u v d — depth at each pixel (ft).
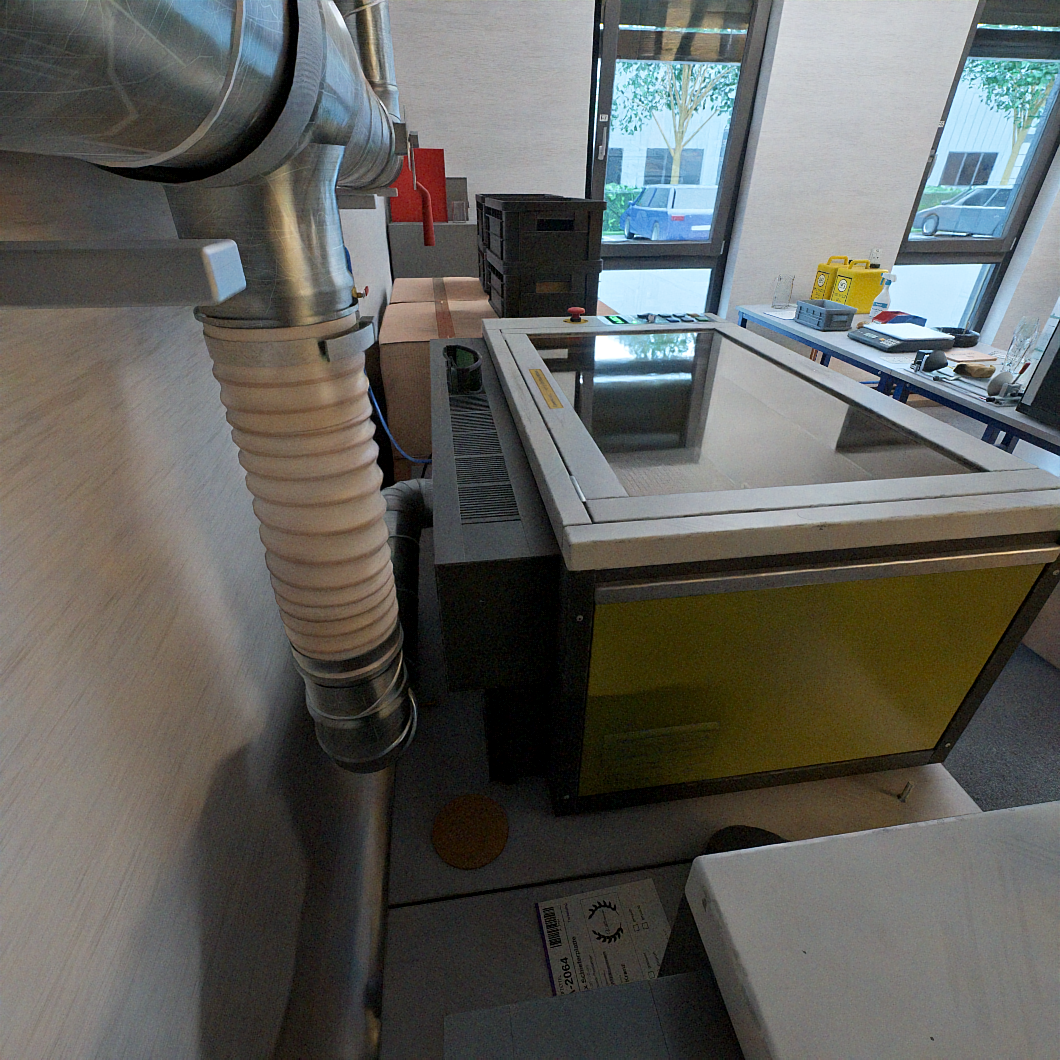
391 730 1.951
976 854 0.908
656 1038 0.801
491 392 3.218
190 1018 1.372
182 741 1.434
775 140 11.307
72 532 1.079
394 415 5.467
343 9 3.479
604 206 5.126
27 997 0.892
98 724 1.113
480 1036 0.802
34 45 0.347
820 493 1.951
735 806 2.538
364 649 1.711
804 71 10.767
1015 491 1.981
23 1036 0.879
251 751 1.882
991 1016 0.732
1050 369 6.338
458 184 9.803
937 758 2.637
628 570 1.789
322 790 2.734
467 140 10.566
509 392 2.911
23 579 0.949
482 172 10.869
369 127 1.784
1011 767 5.844
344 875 3.050
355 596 1.604
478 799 2.544
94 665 1.114
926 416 2.591
